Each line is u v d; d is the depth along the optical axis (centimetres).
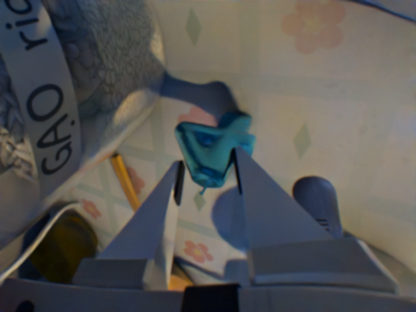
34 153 10.0
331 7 11.6
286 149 15.9
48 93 10.3
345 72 12.2
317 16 12.2
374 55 11.2
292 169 16.0
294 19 13.0
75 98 11.6
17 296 7.5
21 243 42.1
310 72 13.4
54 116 10.6
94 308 6.2
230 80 16.8
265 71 15.1
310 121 14.3
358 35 11.3
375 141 12.4
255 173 10.3
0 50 8.8
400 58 10.7
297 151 15.4
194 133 15.3
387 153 12.2
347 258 5.2
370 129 12.3
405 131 11.5
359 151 13.0
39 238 26.9
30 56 9.7
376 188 13.1
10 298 7.5
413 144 11.5
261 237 7.1
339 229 10.7
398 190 12.5
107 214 32.0
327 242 5.7
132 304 5.9
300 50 13.4
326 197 10.6
